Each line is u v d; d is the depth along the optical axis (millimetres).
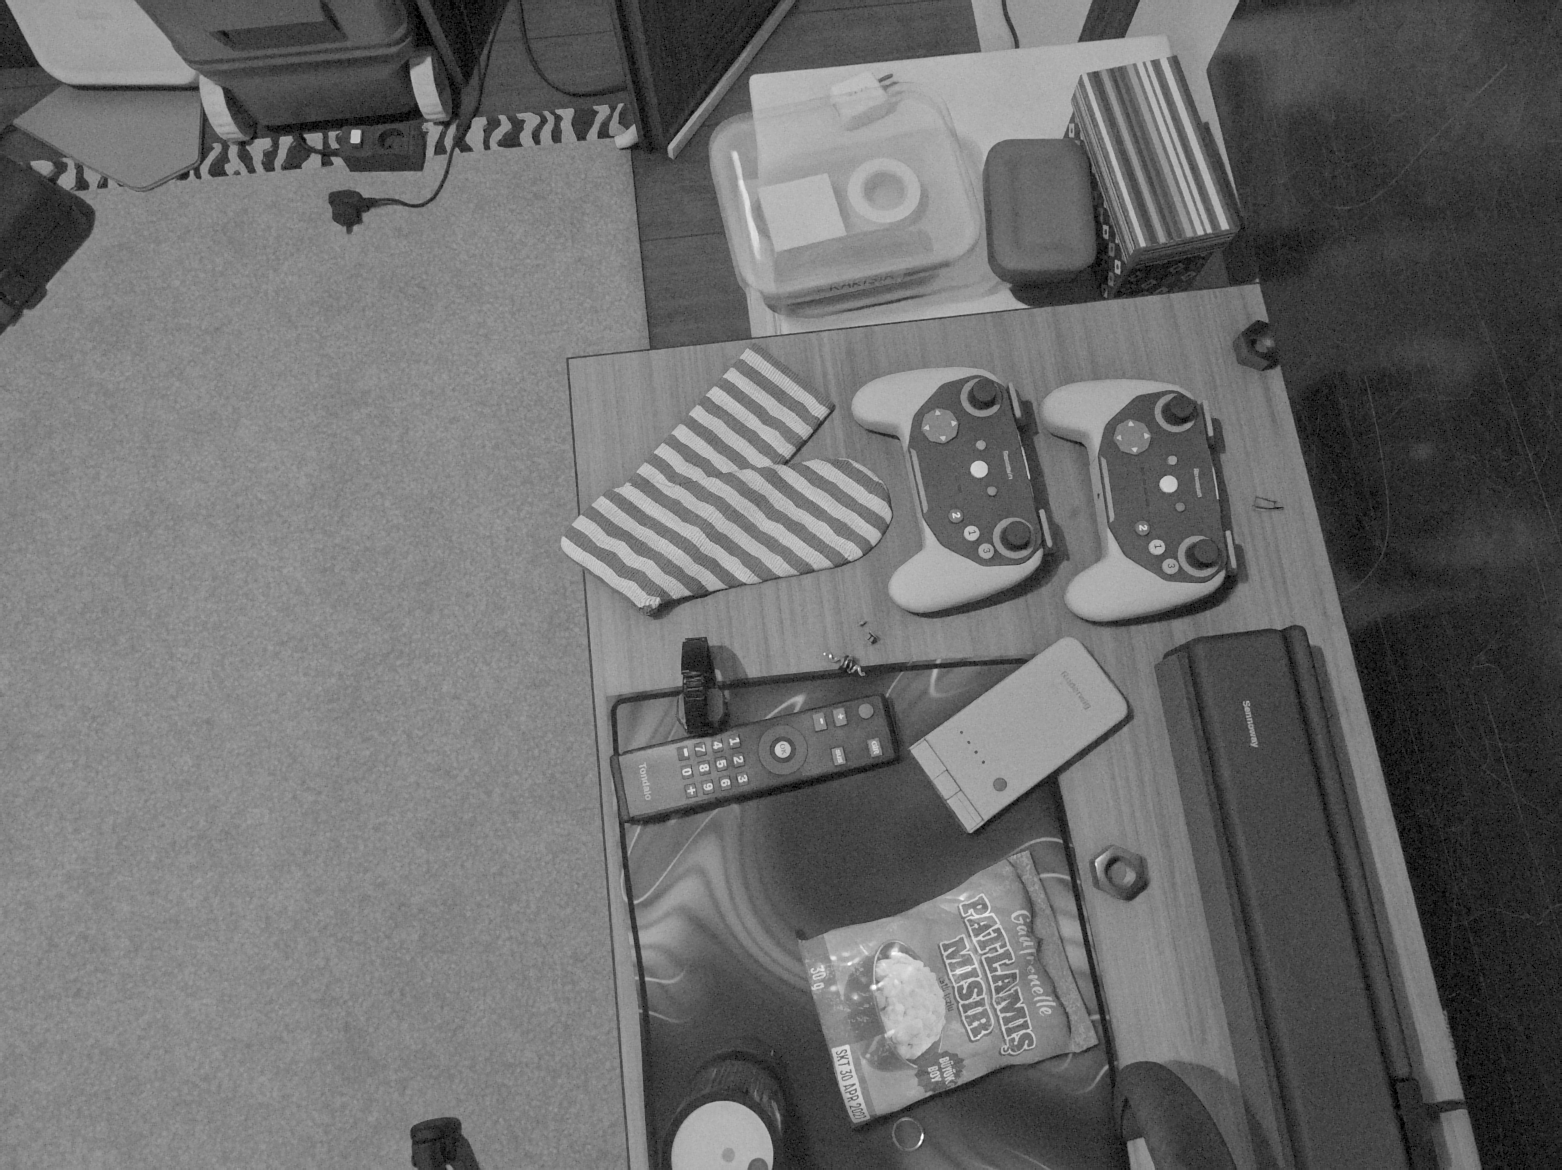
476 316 1558
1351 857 635
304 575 1460
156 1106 1295
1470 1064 599
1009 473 718
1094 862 683
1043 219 839
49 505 1481
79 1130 1288
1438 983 624
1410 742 619
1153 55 956
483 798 1389
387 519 1481
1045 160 851
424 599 1454
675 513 733
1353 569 658
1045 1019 646
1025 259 826
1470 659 553
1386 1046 612
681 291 1578
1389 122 565
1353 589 661
